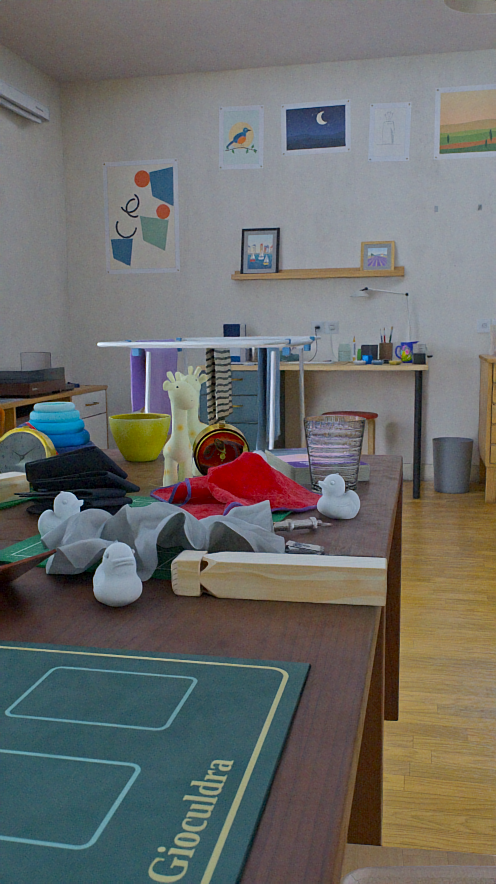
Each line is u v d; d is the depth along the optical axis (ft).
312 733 1.416
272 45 14.994
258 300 16.928
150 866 1.055
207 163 16.736
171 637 1.863
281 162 16.424
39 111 15.453
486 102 15.467
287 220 16.567
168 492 3.434
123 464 4.257
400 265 16.234
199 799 1.204
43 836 1.120
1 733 1.408
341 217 16.336
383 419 16.749
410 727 6.443
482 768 5.836
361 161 16.100
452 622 8.713
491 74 15.383
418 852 2.564
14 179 15.335
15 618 1.997
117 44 14.854
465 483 15.399
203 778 1.260
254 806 1.185
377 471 3.970
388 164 16.003
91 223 17.435
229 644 1.818
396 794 5.523
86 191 17.356
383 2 13.062
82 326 17.818
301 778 1.275
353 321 16.586
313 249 16.543
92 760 1.316
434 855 2.548
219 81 16.446
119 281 17.494
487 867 2.277
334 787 1.249
